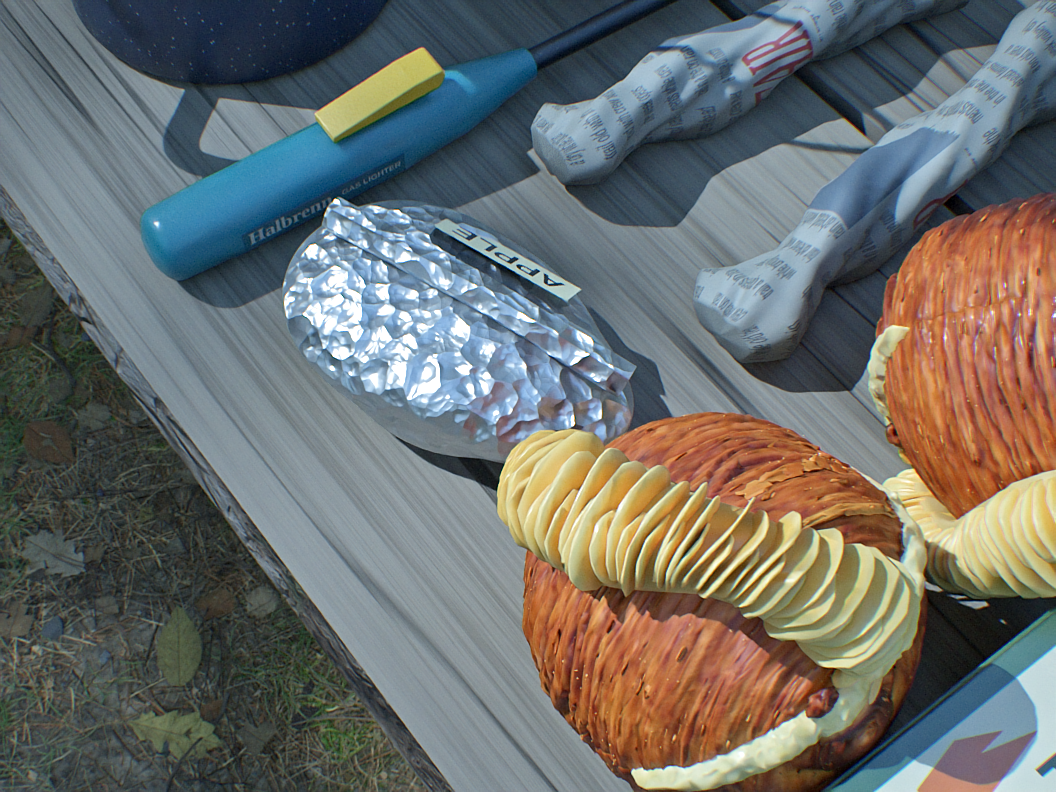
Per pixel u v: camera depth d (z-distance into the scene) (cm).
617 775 41.4
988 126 52.8
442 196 56.4
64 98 59.5
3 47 60.9
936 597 47.7
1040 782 39.0
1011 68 53.7
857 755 39.4
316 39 58.4
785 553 36.0
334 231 49.6
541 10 60.9
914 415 43.0
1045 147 56.5
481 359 47.4
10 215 57.8
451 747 45.9
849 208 51.0
